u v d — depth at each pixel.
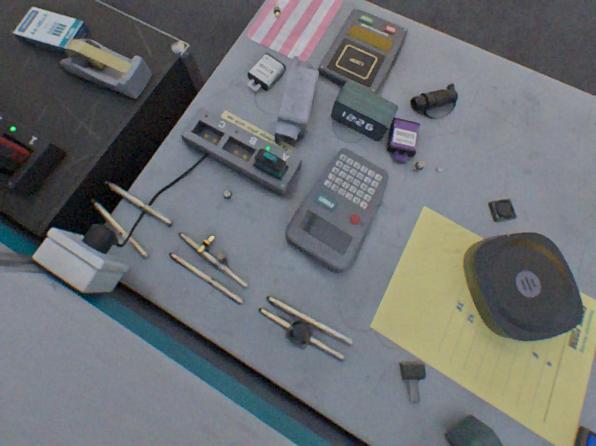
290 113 0.641
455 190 0.663
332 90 0.740
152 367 0.370
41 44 0.701
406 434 0.527
